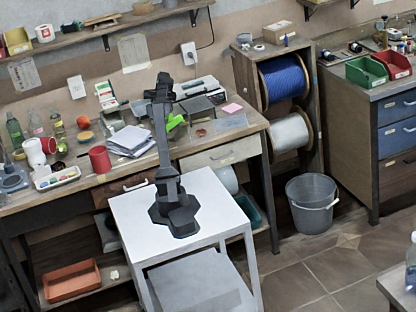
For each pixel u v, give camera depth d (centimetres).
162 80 252.0
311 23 319.5
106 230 299.7
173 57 298.9
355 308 262.4
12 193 244.5
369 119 278.3
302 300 272.8
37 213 244.7
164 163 226.0
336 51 318.0
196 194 239.5
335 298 270.1
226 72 313.6
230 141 261.9
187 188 244.4
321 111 325.2
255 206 313.6
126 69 292.2
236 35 298.0
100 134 279.2
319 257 296.8
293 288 280.8
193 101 277.1
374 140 284.8
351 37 329.4
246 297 250.3
